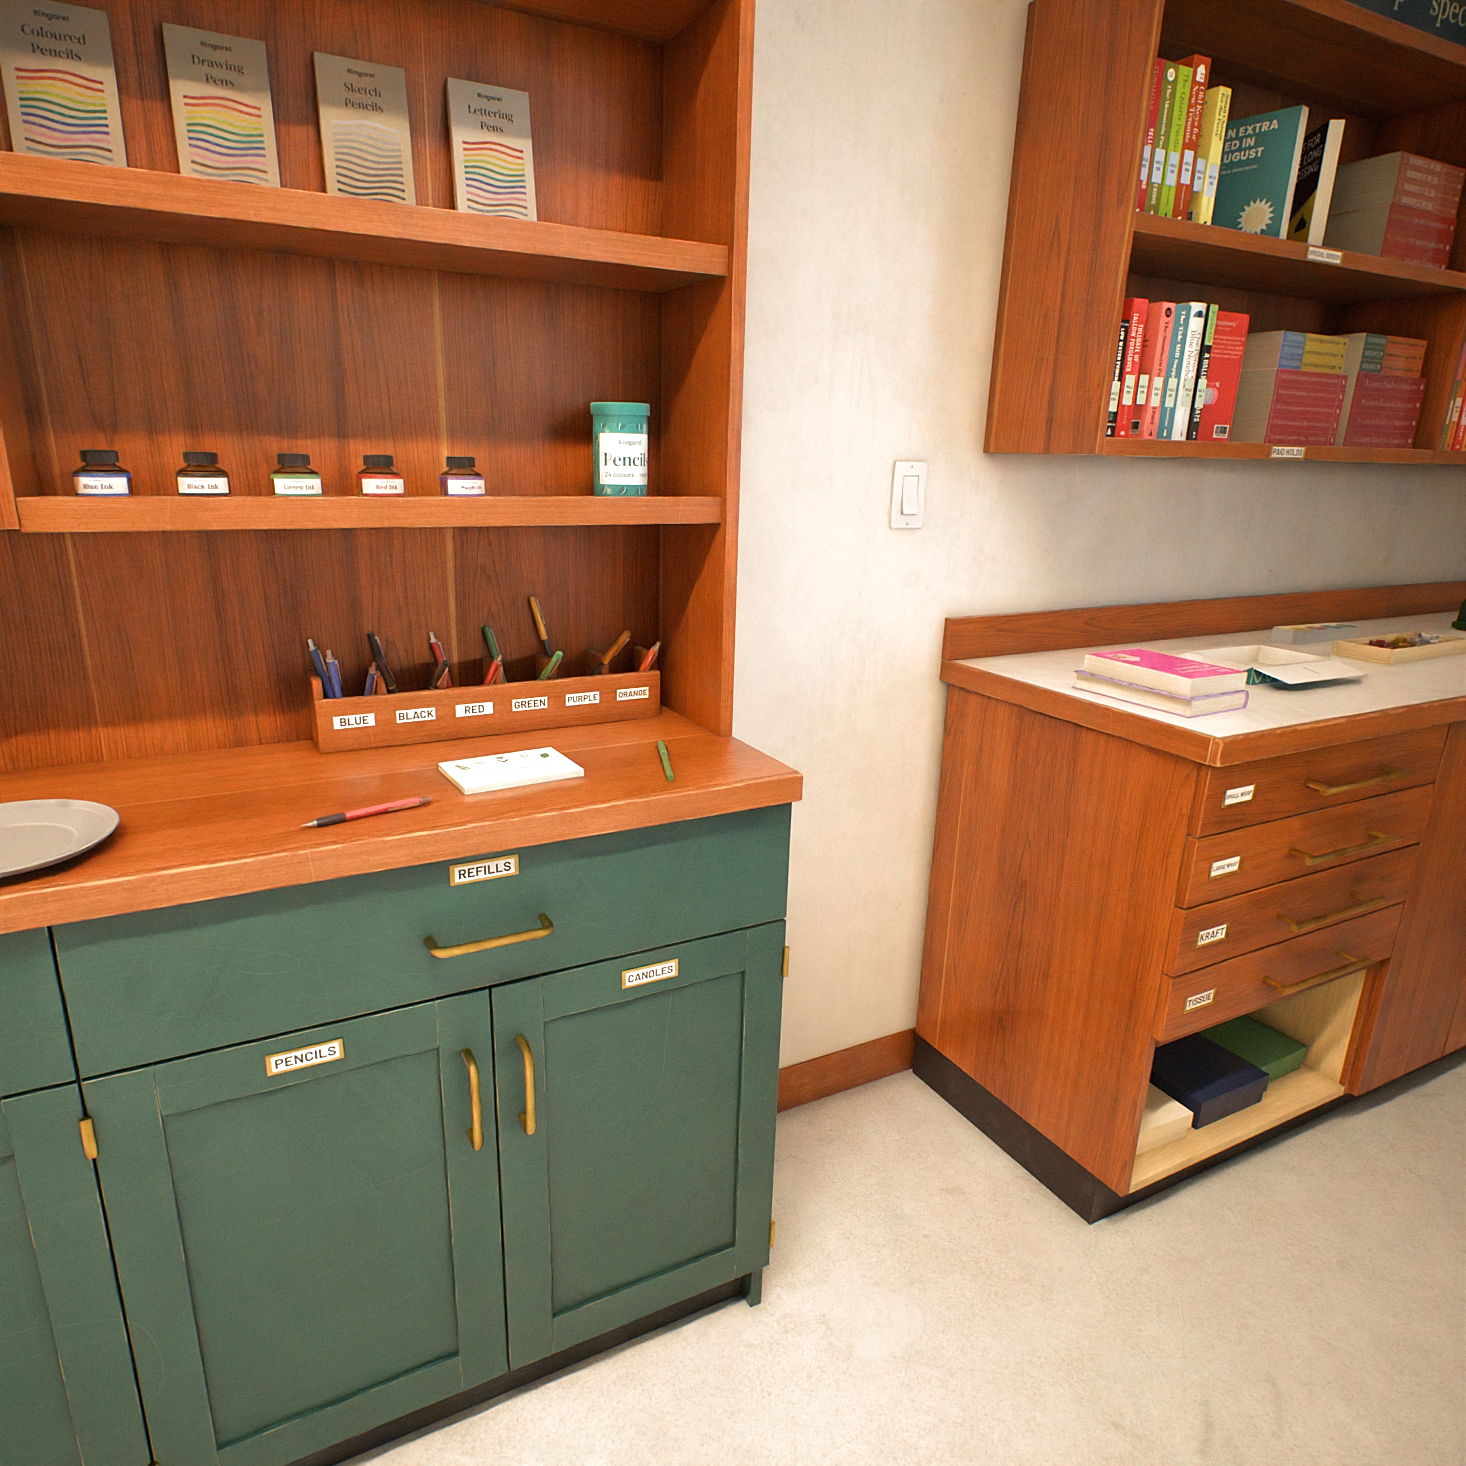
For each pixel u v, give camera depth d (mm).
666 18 1195
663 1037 1252
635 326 1357
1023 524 1823
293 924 983
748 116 1143
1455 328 1885
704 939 1232
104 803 1058
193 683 1218
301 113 1113
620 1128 1259
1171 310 1554
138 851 937
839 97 1434
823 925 1859
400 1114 1105
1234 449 1665
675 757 1264
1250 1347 1442
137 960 923
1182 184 1497
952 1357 1415
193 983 953
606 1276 1316
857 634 1712
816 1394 1354
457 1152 1146
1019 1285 1541
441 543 1313
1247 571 2165
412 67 1151
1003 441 1685
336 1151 1080
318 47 1104
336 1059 1044
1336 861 1589
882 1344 1433
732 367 1218
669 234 1320
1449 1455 1291
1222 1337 1458
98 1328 1001
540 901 1108
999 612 1854
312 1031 1023
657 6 1163
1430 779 1661
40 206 932
